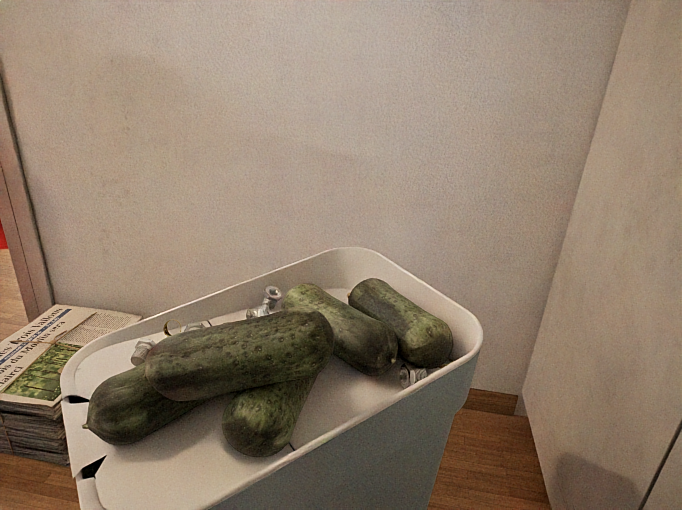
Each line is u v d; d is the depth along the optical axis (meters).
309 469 0.366
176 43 0.909
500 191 0.922
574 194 0.900
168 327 0.520
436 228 0.975
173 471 0.358
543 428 0.909
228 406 0.365
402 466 0.457
